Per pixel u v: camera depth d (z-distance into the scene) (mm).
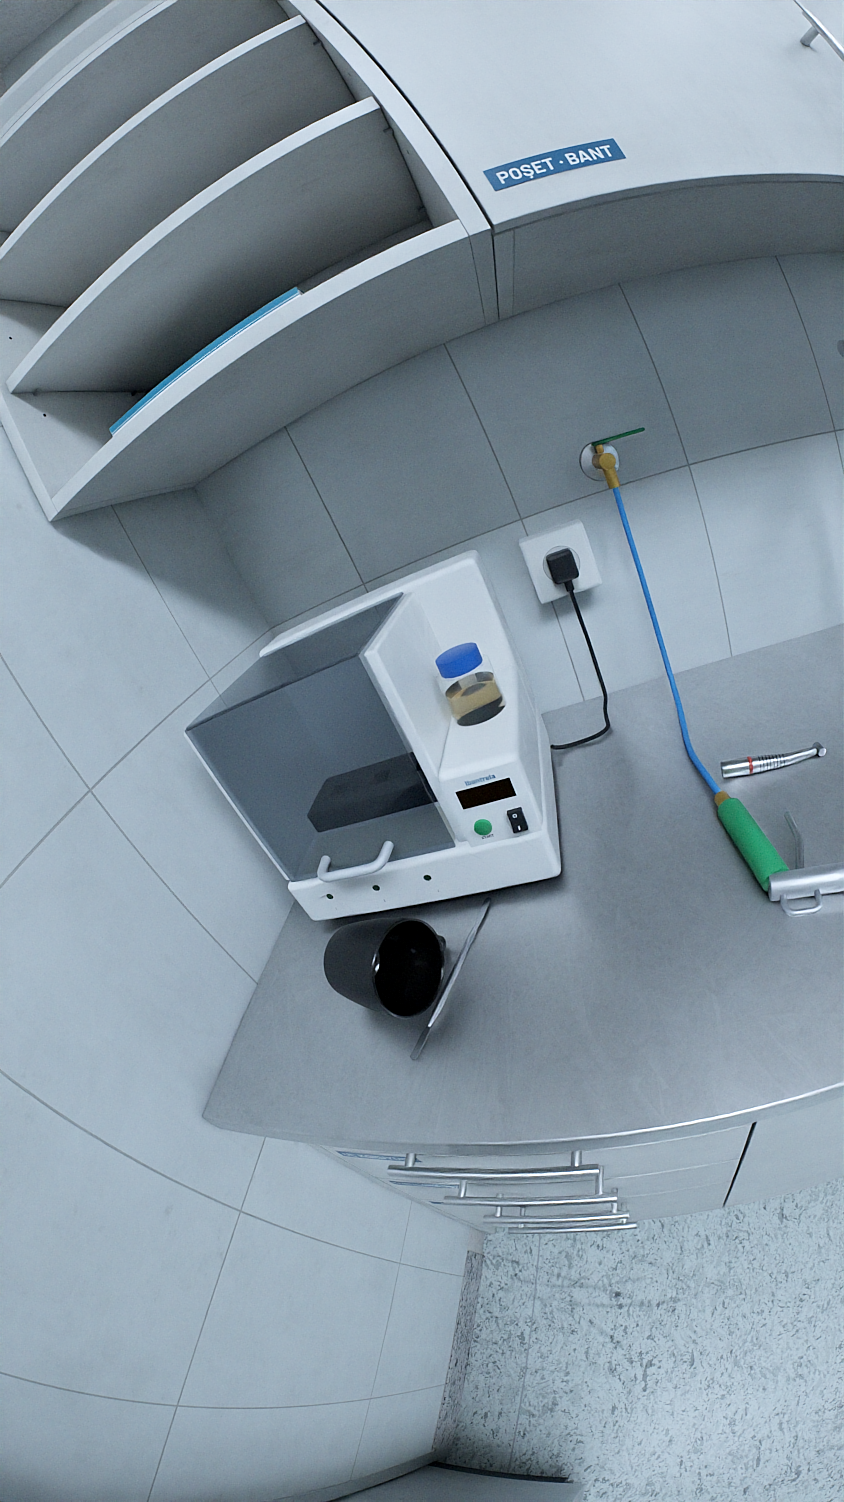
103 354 399
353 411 593
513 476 612
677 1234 680
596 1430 371
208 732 495
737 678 625
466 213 234
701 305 424
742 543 592
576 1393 461
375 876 520
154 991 430
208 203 242
